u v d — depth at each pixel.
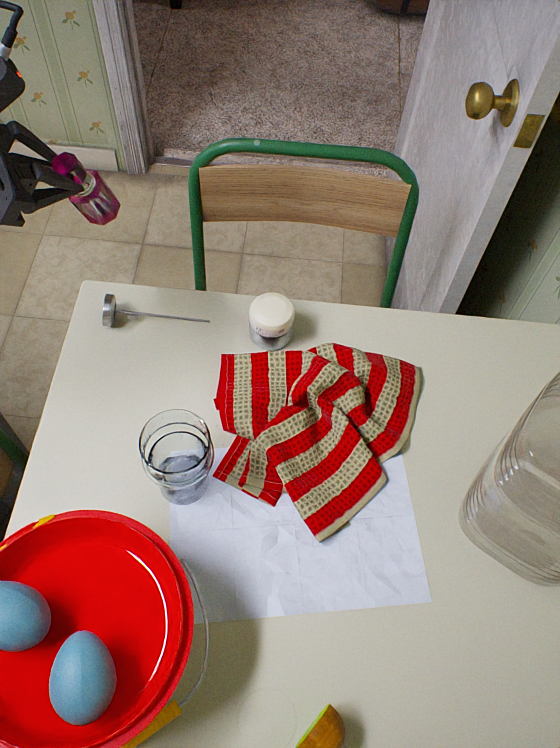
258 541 0.770
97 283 0.954
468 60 1.206
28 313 1.823
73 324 0.916
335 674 0.702
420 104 1.619
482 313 1.526
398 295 1.734
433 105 1.474
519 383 0.901
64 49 1.773
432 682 0.702
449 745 0.672
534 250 1.233
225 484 0.805
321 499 0.785
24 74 1.850
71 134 2.020
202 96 2.338
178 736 0.665
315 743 0.621
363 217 1.110
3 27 1.732
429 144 1.489
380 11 2.665
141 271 1.918
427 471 0.827
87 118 1.963
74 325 0.915
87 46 1.760
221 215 1.122
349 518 0.784
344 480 0.811
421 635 0.726
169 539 0.767
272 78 2.409
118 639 0.639
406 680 0.702
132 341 0.906
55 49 1.775
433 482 0.820
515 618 0.740
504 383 0.900
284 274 1.938
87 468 0.808
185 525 0.776
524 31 0.917
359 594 0.745
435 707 0.690
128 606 0.655
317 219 1.134
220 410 0.831
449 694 0.697
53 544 0.679
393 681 0.701
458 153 1.235
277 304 0.873
